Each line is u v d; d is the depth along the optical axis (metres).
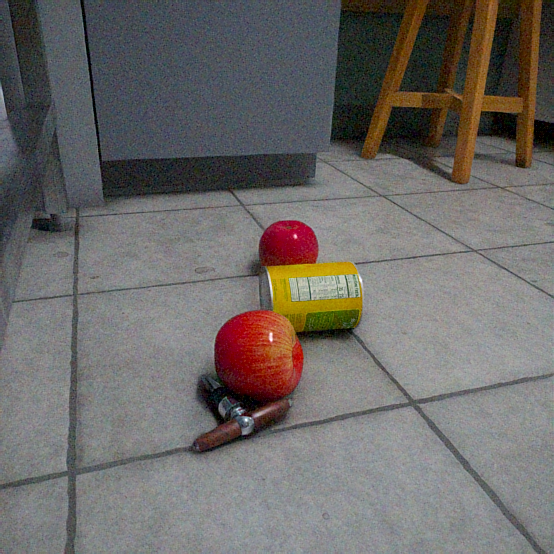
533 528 0.363
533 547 0.349
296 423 0.451
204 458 0.411
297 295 0.538
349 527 0.359
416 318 0.621
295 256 0.669
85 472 0.394
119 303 0.631
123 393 0.479
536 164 1.375
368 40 1.491
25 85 0.729
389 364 0.534
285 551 0.341
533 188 1.161
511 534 0.358
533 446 0.435
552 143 1.648
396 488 0.390
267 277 0.551
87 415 0.451
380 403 0.478
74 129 0.882
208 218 0.914
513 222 0.948
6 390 0.478
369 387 0.499
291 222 0.699
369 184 1.147
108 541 0.343
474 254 0.806
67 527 0.351
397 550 0.344
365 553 0.341
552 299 0.677
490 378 0.518
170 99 0.914
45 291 0.652
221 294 0.660
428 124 1.673
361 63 1.515
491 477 0.403
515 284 0.714
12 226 0.305
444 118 1.483
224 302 0.641
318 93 0.992
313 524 0.360
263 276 0.575
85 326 0.581
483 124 1.738
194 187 1.063
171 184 1.047
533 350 0.567
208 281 0.692
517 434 0.447
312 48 0.951
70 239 0.807
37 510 0.363
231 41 0.902
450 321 0.617
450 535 0.355
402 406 0.475
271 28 0.913
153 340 0.560
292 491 0.385
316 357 0.541
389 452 0.423
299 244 0.667
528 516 0.372
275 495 0.381
